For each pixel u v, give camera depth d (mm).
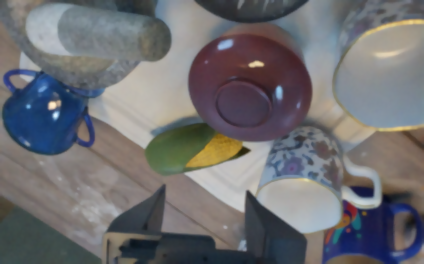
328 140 377
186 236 188
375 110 285
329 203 387
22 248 1951
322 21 328
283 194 419
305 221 394
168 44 246
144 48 236
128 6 278
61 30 286
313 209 400
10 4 317
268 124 315
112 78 334
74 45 284
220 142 409
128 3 277
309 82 291
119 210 680
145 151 470
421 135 372
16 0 321
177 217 630
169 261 177
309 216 396
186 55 401
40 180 704
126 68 321
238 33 287
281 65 280
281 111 302
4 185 773
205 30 372
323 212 387
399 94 292
